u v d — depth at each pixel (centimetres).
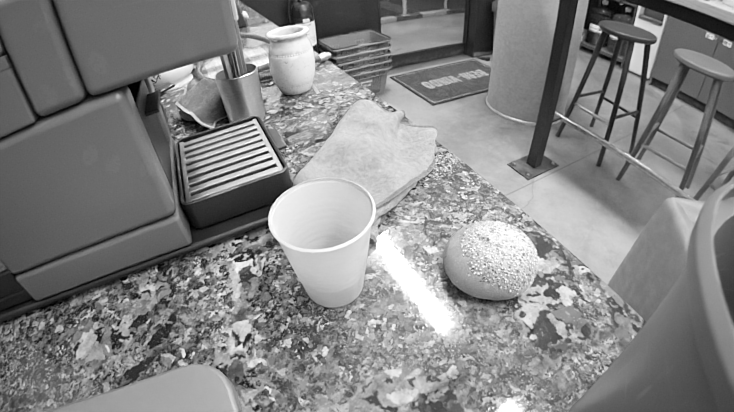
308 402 21.1
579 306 24.8
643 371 9.9
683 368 7.5
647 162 183.3
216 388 20.0
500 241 25.9
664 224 57.1
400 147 42.1
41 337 24.1
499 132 213.4
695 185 164.3
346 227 27.9
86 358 23.0
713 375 5.7
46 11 15.6
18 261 22.5
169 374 20.6
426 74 285.6
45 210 21.9
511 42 196.9
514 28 190.5
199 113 48.2
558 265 28.0
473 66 297.4
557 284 26.6
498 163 189.1
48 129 19.3
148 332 25.1
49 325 25.1
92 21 17.4
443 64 304.8
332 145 39.5
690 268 8.0
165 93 63.1
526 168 183.2
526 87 205.5
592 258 135.2
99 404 18.5
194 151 36.5
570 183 172.9
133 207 25.6
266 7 216.0
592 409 13.4
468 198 35.2
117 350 23.8
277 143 36.2
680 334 8.2
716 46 201.7
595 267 131.5
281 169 32.9
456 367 22.4
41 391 20.3
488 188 36.1
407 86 268.4
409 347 23.8
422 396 21.0
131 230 27.1
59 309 26.5
